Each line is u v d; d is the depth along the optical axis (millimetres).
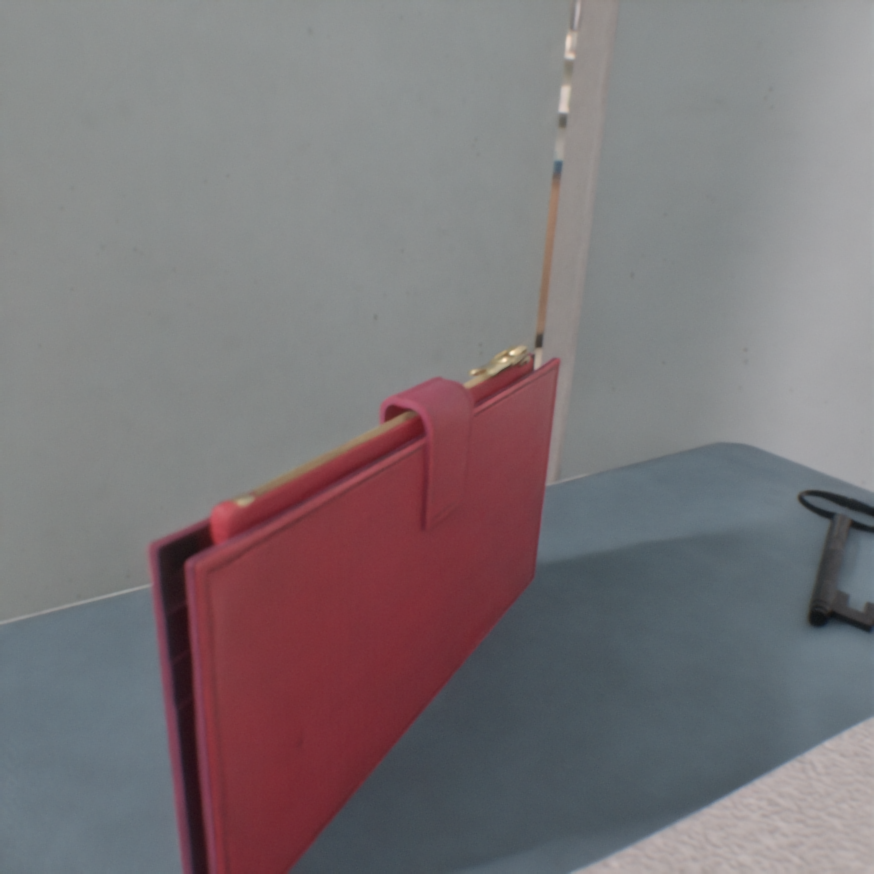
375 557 191
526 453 280
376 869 190
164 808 205
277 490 156
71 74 408
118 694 246
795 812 201
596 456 697
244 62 465
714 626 300
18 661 259
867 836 195
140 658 264
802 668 277
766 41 492
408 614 218
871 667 280
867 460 478
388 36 523
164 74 438
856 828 197
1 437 444
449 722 242
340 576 178
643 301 618
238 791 160
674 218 578
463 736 236
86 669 257
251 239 506
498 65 593
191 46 443
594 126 624
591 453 702
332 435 605
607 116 621
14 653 263
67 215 429
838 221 470
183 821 163
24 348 437
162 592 142
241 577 144
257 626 153
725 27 516
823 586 318
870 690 267
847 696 264
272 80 480
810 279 492
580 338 690
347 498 173
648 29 572
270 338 540
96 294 453
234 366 528
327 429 599
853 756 222
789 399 518
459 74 571
